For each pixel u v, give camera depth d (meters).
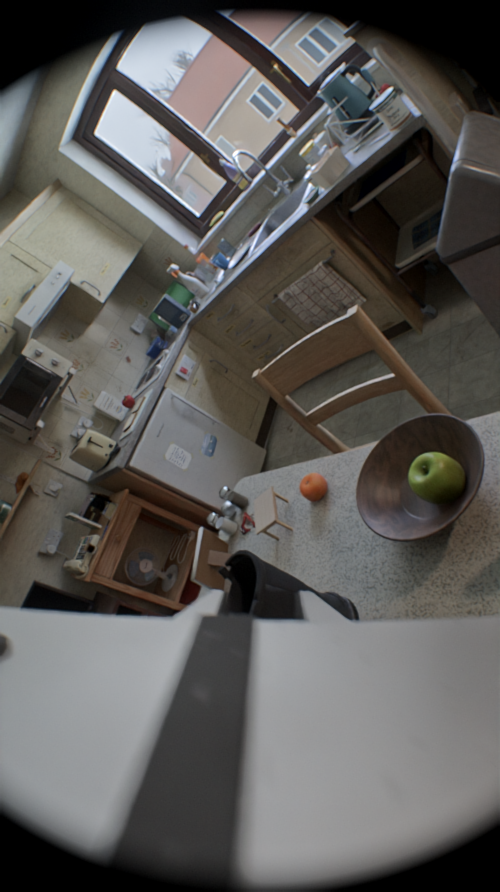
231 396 2.526
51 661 0.052
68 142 2.179
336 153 1.406
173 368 2.291
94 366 2.592
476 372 1.586
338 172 1.444
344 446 1.313
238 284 2.031
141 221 2.495
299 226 1.633
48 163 2.227
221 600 0.126
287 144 1.913
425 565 0.572
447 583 0.532
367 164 1.328
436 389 1.721
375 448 0.688
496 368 1.513
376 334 0.893
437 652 0.055
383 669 0.052
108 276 2.442
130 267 2.880
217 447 2.333
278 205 2.067
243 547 0.972
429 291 2.100
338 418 2.195
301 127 1.876
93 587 2.315
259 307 2.135
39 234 2.209
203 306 2.255
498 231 0.939
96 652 0.055
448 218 0.972
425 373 1.825
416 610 0.548
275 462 2.492
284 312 2.128
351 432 2.044
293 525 0.862
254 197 2.151
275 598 0.507
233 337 2.422
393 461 0.677
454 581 0.525
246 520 1.023
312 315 1.997
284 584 0.536
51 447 2.324
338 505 0.782
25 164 2.257
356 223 1.811
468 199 0.898
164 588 2.361
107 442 2.157
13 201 2.433
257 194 2.130
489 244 0.979
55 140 2.074
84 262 2.363
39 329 2.219
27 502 2.187
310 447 2.269
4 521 1.967
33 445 2.262
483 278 1.094
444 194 1.844
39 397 1.992
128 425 2.130
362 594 0.634
